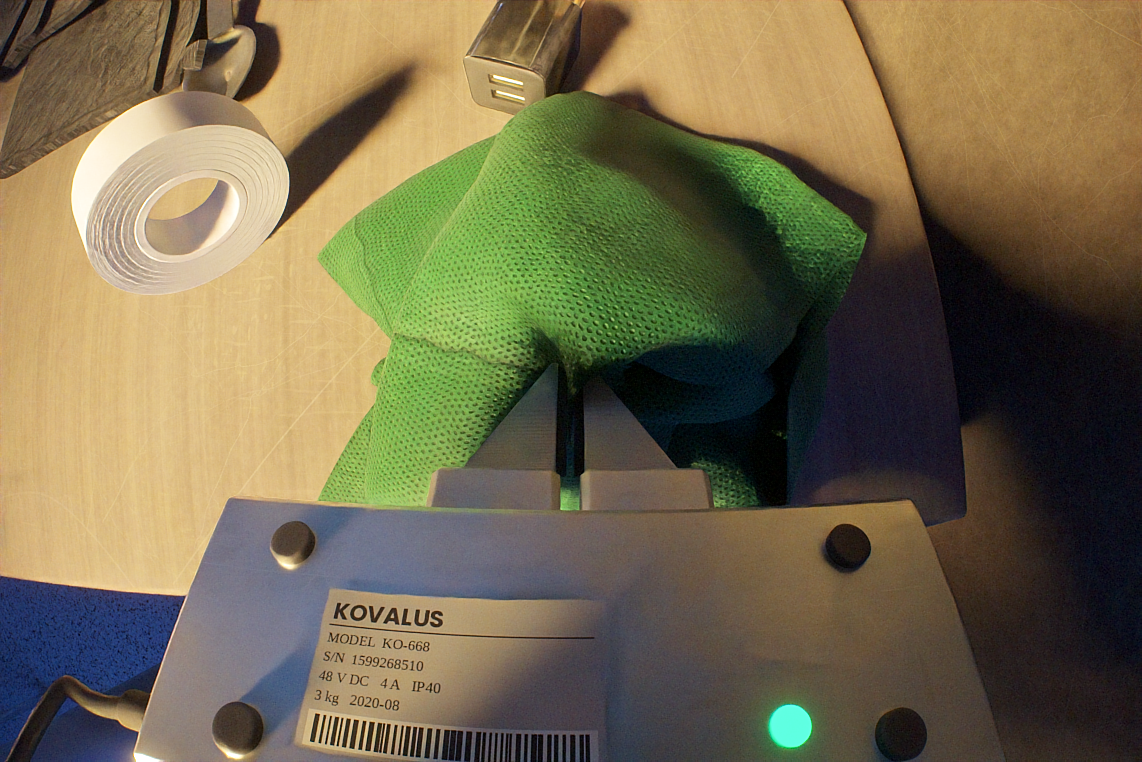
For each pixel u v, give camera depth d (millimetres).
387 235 157
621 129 150
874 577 55
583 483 85
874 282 171
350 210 173
